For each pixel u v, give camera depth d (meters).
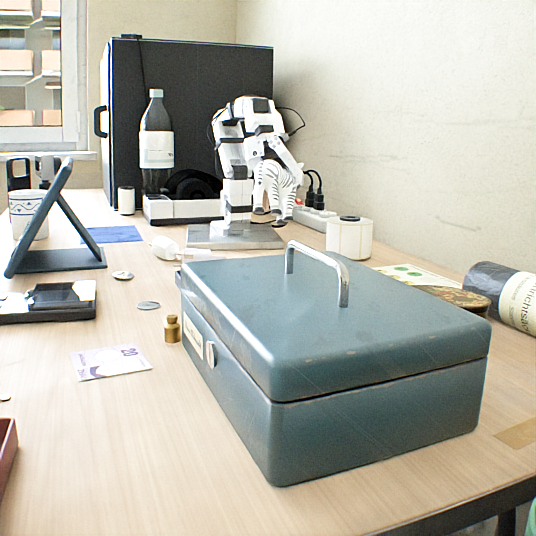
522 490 0.321
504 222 0.799
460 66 0.874
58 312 0.579
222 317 0.386
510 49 0.763
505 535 0.632
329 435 0.318
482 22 0.814
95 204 1.502
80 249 0.917
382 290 0.436
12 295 0.624
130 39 1.316
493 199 0.820
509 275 0.585
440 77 0.927
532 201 0.743
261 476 0.327
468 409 0.367
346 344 0.324
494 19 0.788
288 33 1.578
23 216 0.981
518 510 0.768
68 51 1.927
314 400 0.309
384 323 0.360
